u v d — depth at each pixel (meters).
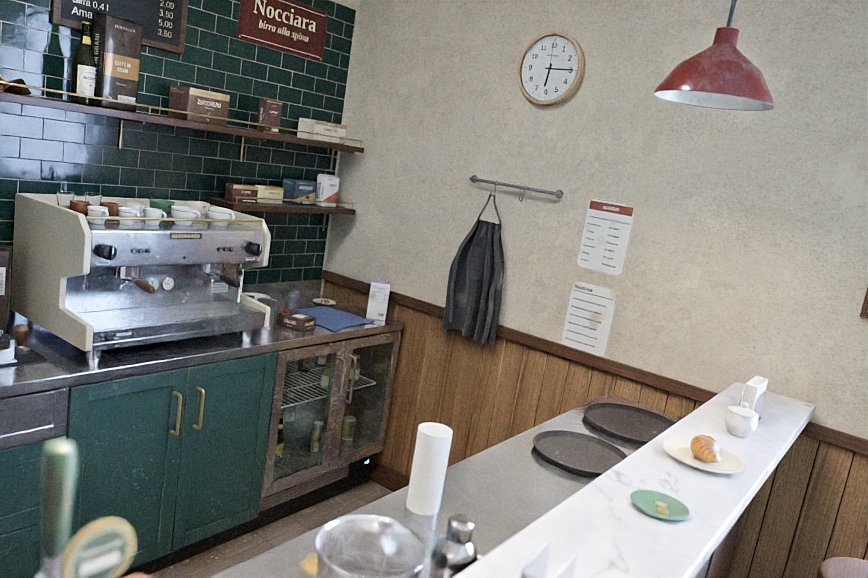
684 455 1.724
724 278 2.584
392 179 3.506
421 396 3.472
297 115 3.405
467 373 3.299
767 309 2.502
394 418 3.587
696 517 1.415
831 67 2.342
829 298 2.384
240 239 2.651
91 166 2.660
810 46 2.376
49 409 2.126
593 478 2.001
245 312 2.690
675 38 2.642
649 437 2.393
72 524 2.273
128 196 2.807
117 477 2.373
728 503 1.505
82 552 0.661
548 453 2.118
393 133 3.486
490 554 1.162
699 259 2.634
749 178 2.514
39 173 2.516
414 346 3.482
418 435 1.643
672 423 2.543
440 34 3.283
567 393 2.994
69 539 2.277
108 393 2.267
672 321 2.708
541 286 3.039
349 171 3.678
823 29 2.350
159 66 2.784
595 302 2.892
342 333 3.121
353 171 3.661
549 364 3.038
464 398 3.317
